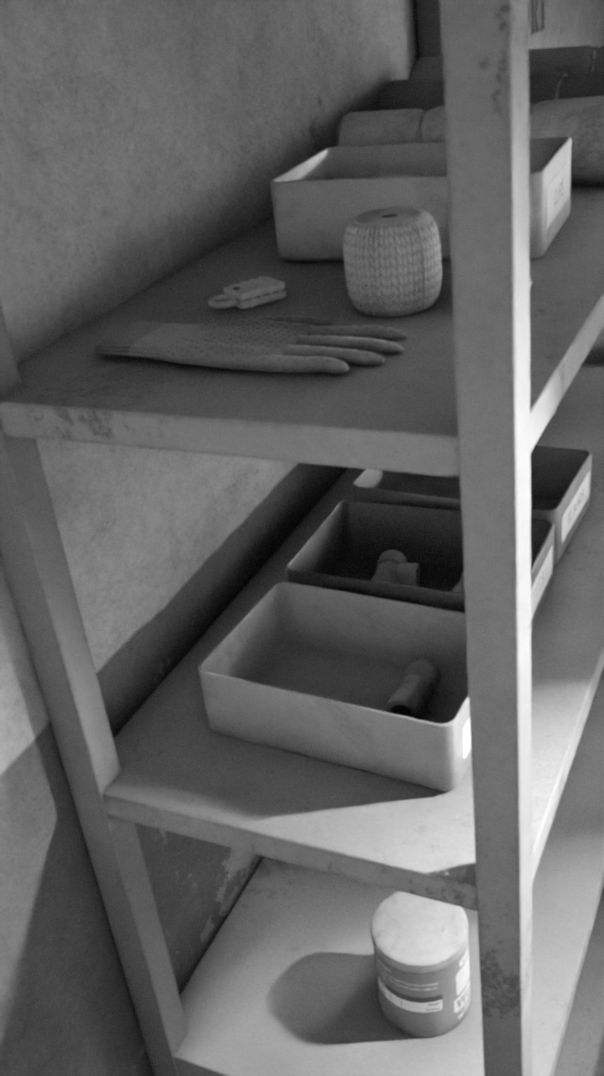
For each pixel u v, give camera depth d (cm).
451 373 71.8
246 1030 116.5
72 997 102.6
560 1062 149.9
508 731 72.4
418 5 151.3
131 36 92.8
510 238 55.5
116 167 93.1
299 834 88.7
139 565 104.2
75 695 90.1
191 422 70.4
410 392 69.6
